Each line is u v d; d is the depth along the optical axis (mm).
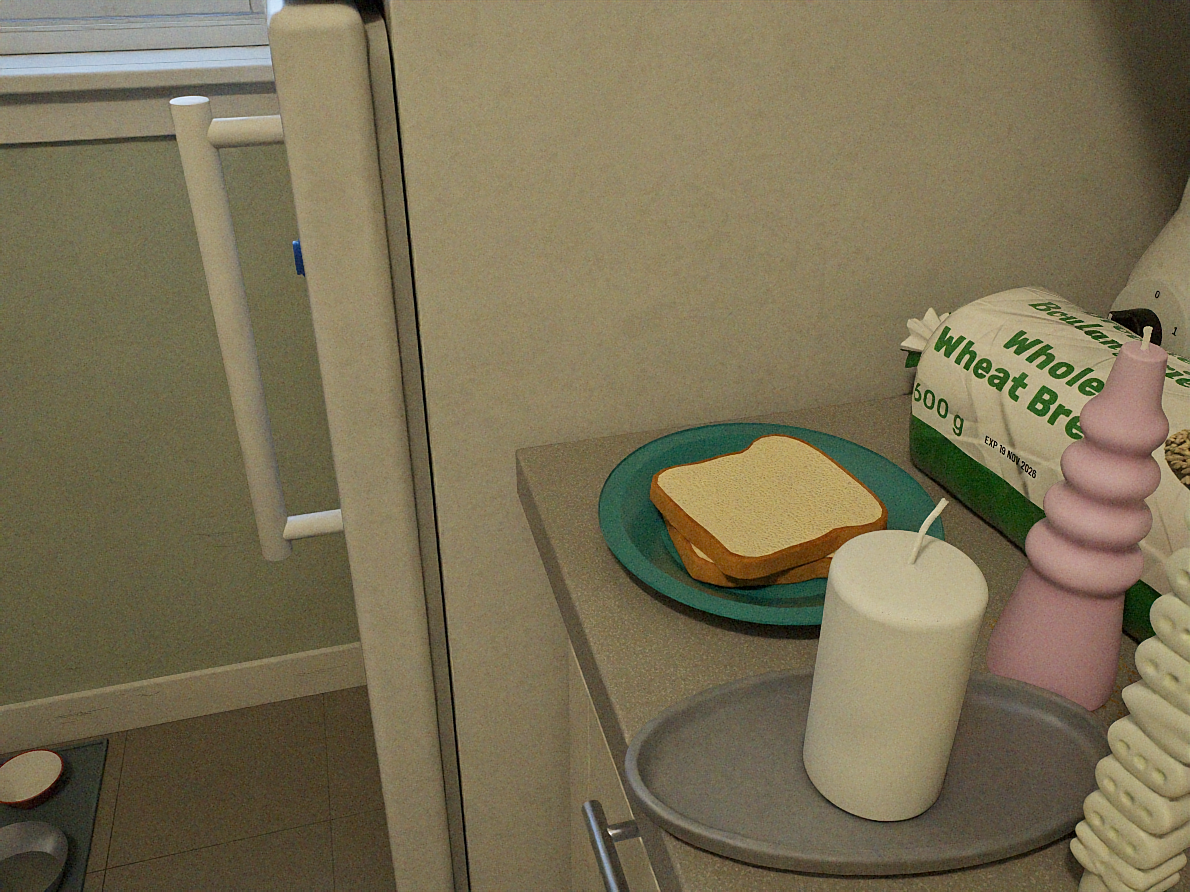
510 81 606
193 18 1325
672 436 687
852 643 404
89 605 1580
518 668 838
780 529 581
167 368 1427
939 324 708
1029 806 448
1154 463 458
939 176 713
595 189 652
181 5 1320
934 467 660
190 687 1690
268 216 1361
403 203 637
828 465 635
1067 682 498
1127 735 368
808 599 563
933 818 443
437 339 675
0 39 1253
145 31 1287
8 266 1310
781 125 664
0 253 1300
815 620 534
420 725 841
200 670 1690
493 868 953
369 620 776
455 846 942
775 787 456
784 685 500
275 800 1581
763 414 775
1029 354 588
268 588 1649
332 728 1702
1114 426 443
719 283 709
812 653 542
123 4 1304
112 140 1268
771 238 703
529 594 803
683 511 593
